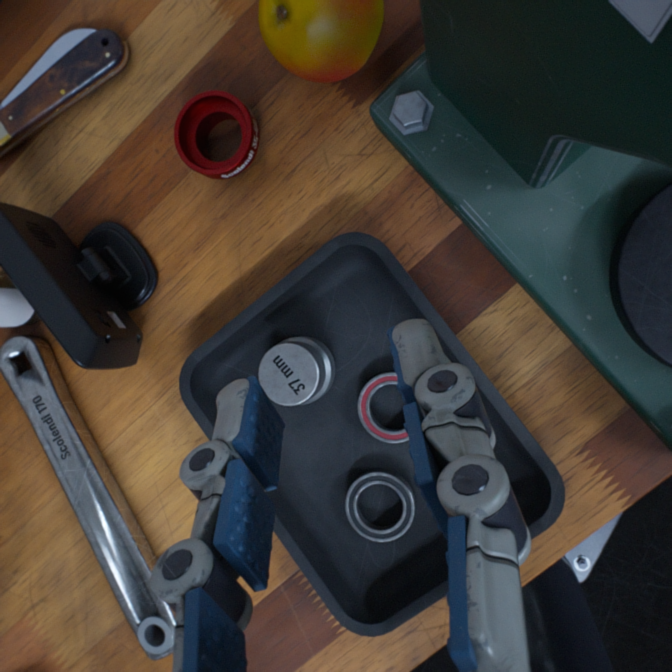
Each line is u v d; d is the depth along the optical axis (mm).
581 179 293
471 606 111
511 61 188
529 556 330
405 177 337
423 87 306
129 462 375
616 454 320
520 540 135
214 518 156
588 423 322
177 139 337
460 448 142
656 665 1110
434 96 305
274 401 320
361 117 341
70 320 308
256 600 362
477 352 332
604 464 321
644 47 121
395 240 339
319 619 355
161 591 141
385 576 344
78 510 367
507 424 309
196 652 126
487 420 163
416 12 333
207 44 357
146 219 368
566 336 317
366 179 341
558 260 296
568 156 246
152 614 360
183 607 137
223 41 355
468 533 123
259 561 157
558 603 576
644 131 148
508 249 301
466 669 108
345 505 338
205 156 350
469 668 108
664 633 1106
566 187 294
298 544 334
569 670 467
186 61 360
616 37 127
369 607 337
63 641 388
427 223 335
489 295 330
